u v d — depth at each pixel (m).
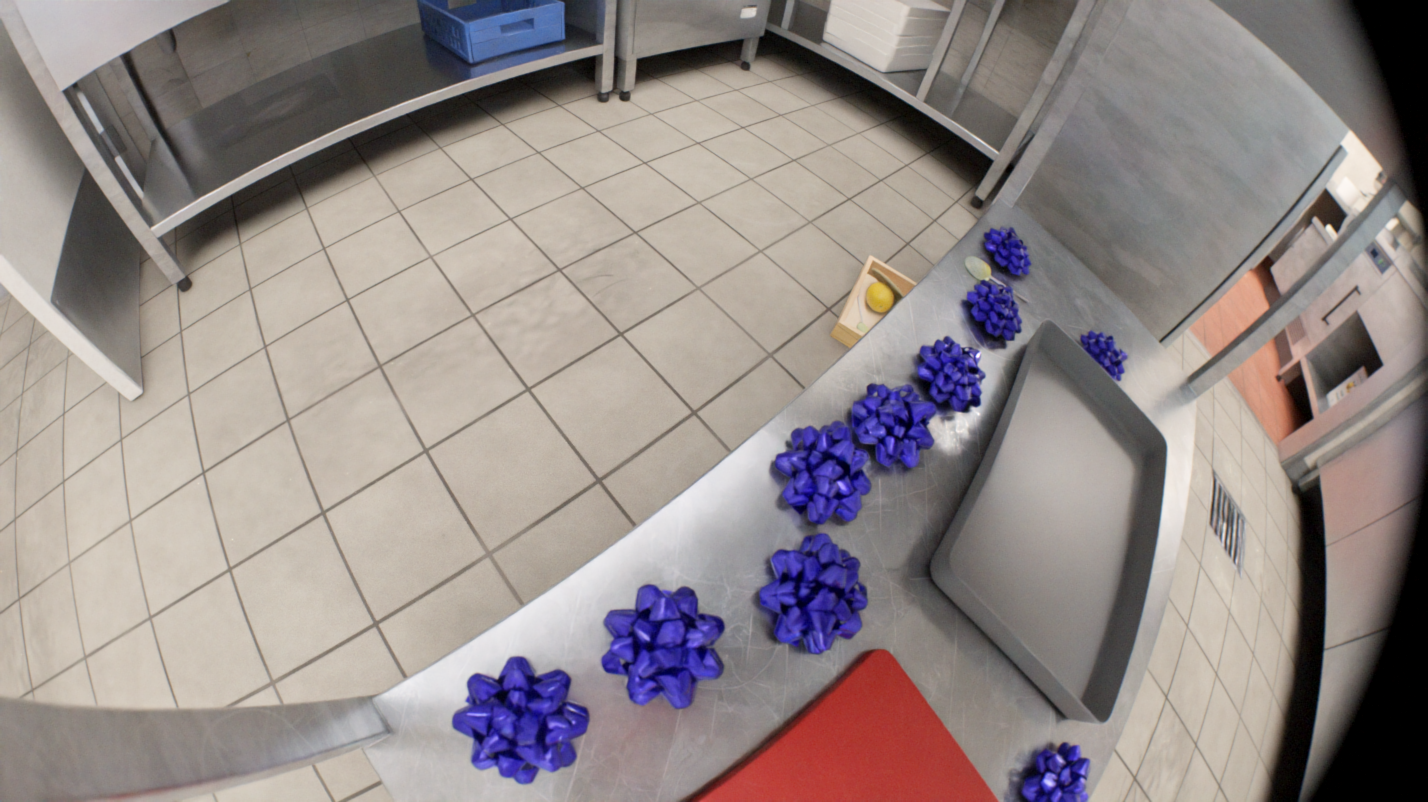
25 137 0.523
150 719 0.123
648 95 1.430
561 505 0.711
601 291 0.947
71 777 0.068
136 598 0.560
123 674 0.483
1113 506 0.433
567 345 0.874
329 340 0.870
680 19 1.234
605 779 0.321
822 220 1.103
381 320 0.898
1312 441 0.520
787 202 1.134
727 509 0.461
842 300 0.955
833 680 0.363
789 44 1.843
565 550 0.673
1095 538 0.411
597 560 0.433
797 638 0.375
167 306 0.919
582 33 1.270
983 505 0.450
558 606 0.408
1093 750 0.267
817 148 1.302
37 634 0.473
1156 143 0.593
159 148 0.995
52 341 0.854
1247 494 0.626
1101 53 0.479
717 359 0.864
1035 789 0.250
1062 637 0.351
